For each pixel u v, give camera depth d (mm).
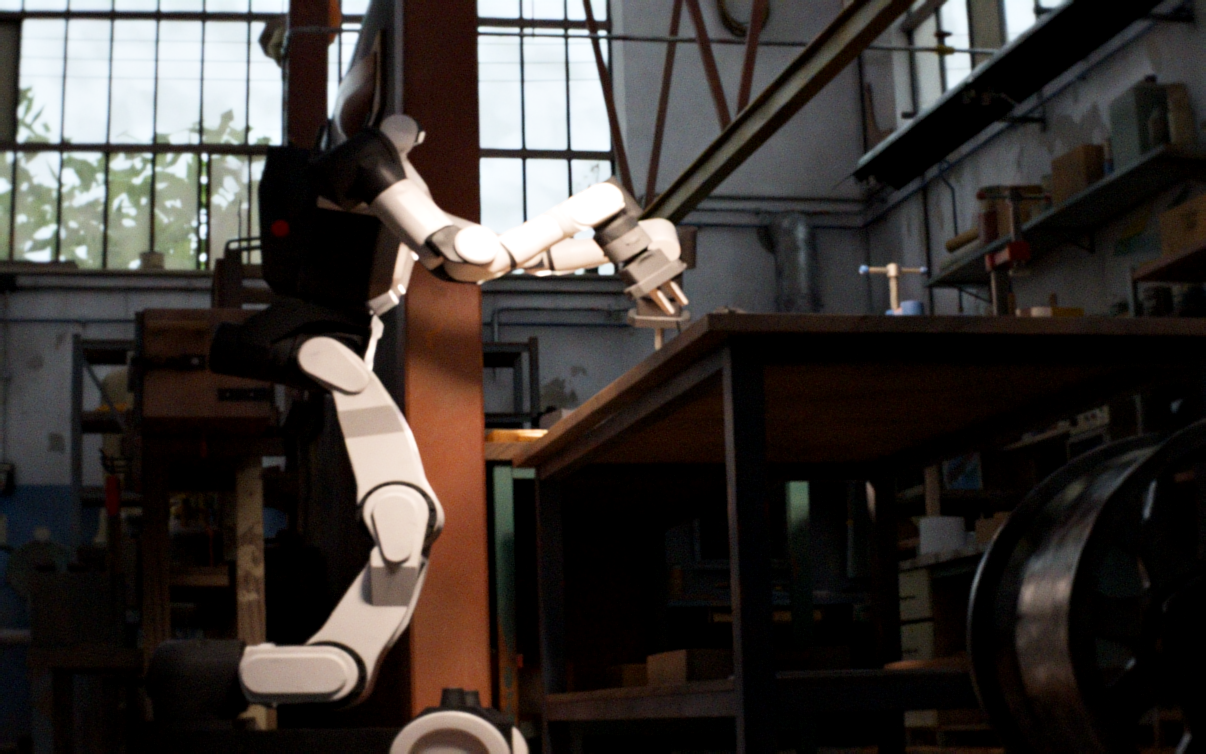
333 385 4241
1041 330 3273
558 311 11894
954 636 8966
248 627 5279
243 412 5024
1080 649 2208
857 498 11196
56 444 11293
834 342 3255
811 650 3886
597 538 6579
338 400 4241
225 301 6994
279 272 4283
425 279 4973
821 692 3153
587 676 6495
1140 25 8842
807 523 5155
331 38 10481
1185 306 8079
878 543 4850
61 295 11443
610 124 10644
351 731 3976
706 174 9352
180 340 5029
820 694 3152
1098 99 9262
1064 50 8396
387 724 5580
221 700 4145
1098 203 8863
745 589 3159
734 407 3207
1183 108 8178
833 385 3732
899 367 3556
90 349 9172
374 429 4250
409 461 4243
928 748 8969
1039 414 3974
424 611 4832
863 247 12265
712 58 8978
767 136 8543
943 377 3672
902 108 11815
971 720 8912
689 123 12225
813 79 7781
